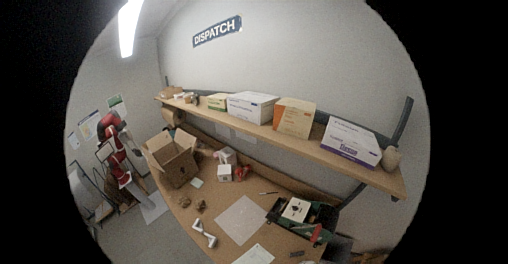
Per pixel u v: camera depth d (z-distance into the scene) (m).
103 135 0.482
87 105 0.638
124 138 0.609
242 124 0.466
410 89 0.135
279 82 0.562
